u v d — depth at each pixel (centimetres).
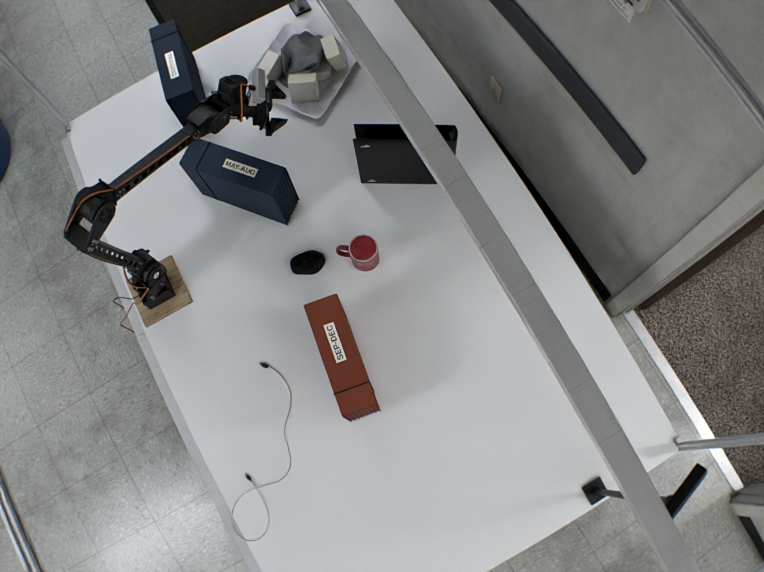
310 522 178.4
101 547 251.4
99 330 275.0
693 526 240.6
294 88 203.5
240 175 179.5
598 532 243.1
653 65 151.2
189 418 187.5
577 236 256.9
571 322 188.4
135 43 311.9
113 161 210.0
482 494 177.8
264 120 172.3
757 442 129.7
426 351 188.8
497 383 185.4
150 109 214.1
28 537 77.2
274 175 178.9
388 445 182.7
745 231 171.4
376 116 208.1
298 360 190.1
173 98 188.3
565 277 191.8
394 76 87.2
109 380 269.2
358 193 201.8
